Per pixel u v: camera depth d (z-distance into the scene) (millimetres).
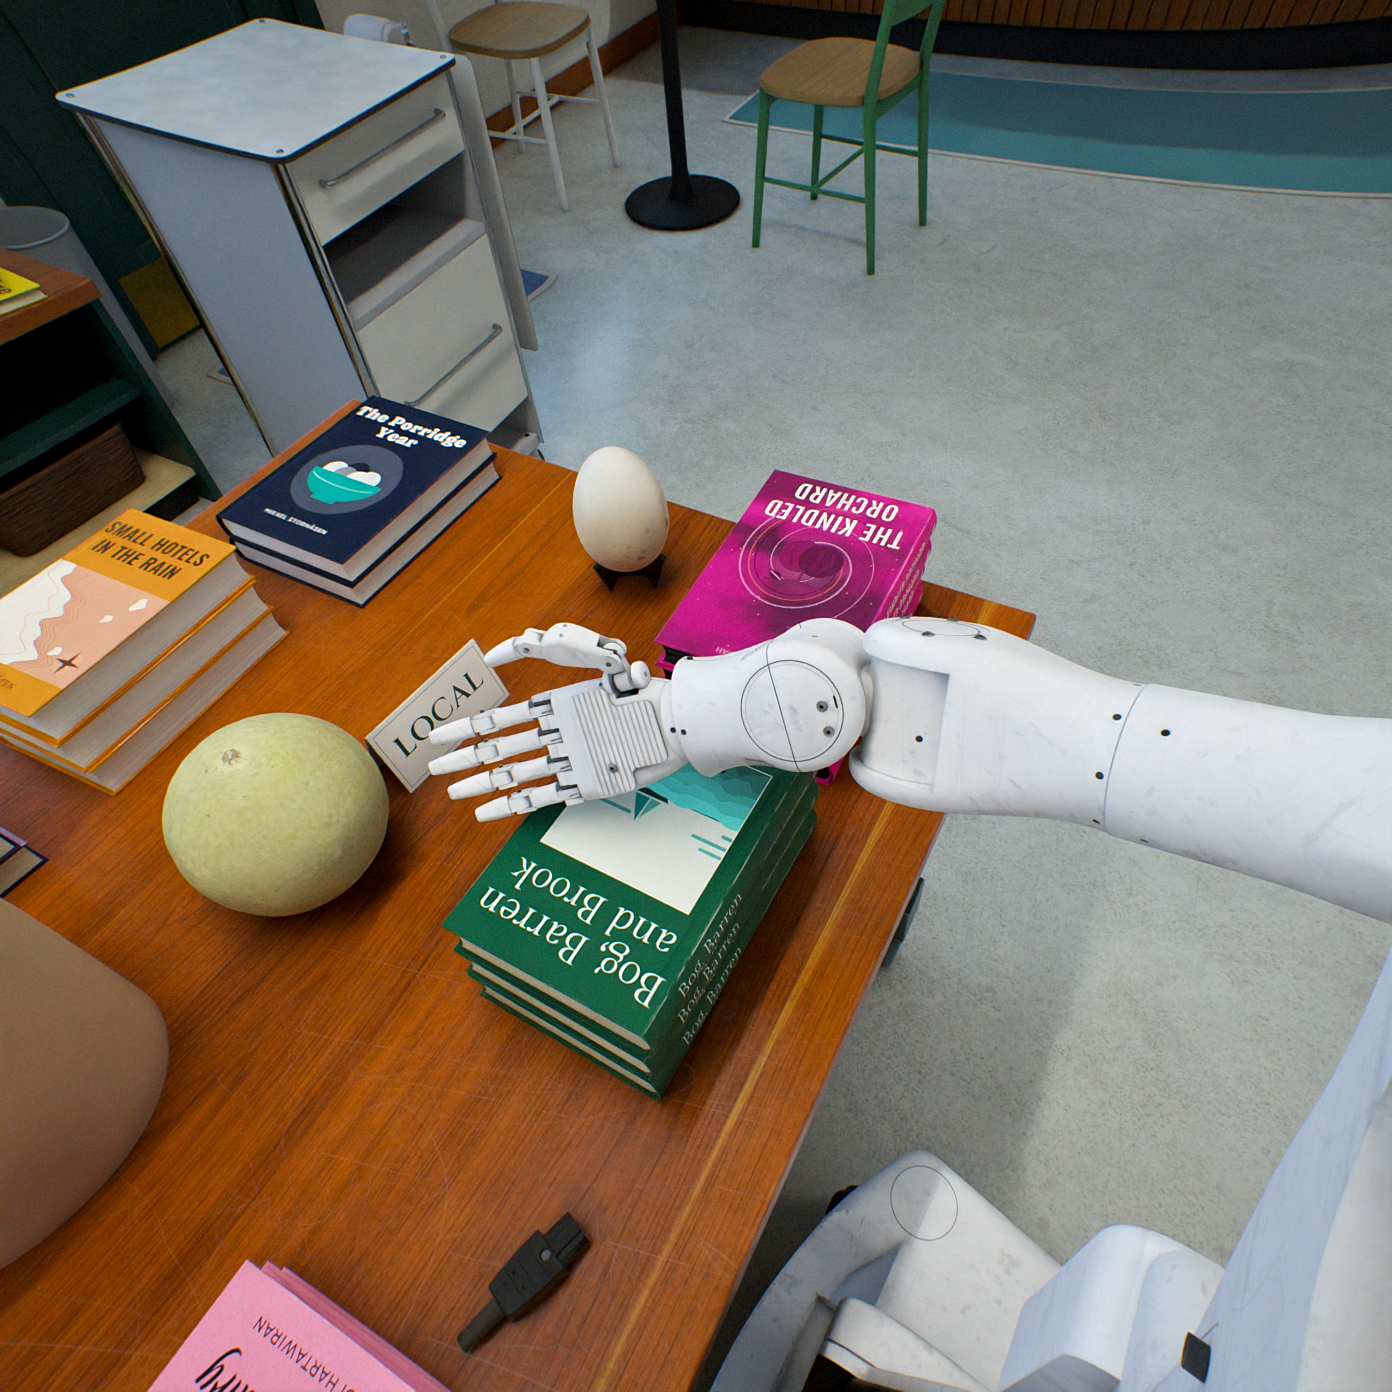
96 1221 622
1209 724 426
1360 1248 119
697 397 2508
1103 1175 1276
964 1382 687
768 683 513
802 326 2699
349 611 966
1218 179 3067
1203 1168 1276
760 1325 924
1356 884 389
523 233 3166
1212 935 1478
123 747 832
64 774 853
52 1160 592
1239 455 2211
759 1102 637
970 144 3376
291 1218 612
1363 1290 119
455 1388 552
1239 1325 153
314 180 1500
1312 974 1432
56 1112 583
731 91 3846
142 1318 589
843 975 689
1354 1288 119
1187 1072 1352
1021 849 1590
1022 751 469
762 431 2395
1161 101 3465
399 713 793
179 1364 527
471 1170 622
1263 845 408
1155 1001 1418
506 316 2013
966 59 3884
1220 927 1485
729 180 3332
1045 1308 368
